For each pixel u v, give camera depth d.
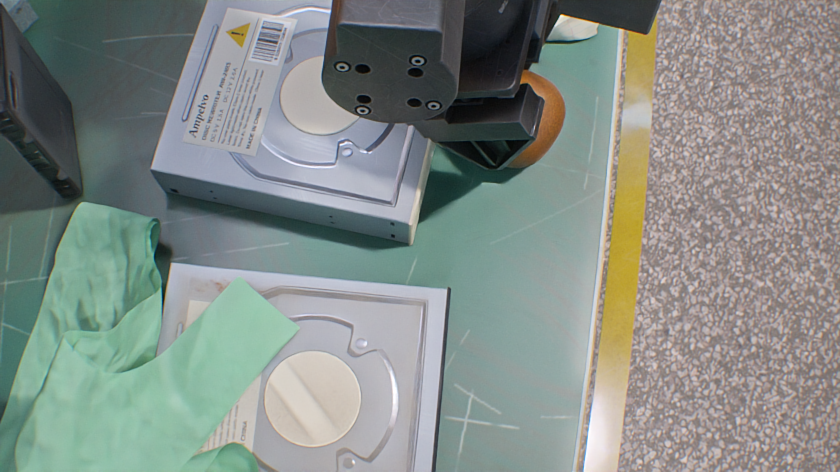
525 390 0.571
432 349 0.537
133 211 0.603
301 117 0.579
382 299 0.545
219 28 0.600
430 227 0.603
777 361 1.386
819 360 1.387
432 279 0.592
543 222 0.605
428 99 0.411
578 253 0.599
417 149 0.575
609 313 1.405
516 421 0.565
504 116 0.494
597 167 0.617
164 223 0.600
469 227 0.603
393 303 0.545
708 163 1.487
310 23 0.602
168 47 0.641
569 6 0.424
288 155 0.572
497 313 0.586
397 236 0.590
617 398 1.365
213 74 0.589
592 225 0.605
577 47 0.646
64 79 0.633
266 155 0.573
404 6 0.373
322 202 0.563
